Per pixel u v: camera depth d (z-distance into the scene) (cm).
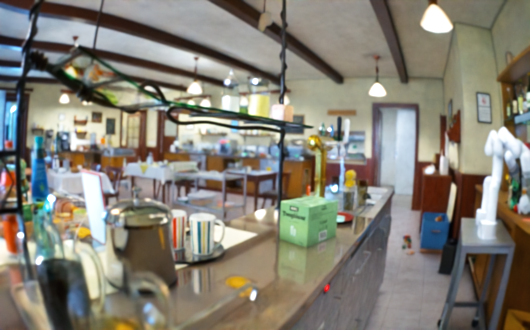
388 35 365.4
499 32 226.0
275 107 142.0
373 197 229.2
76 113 802.0
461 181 303.0
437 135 602.6
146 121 1062.3
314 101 752.4
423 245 355.9
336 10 345.2
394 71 604.8
